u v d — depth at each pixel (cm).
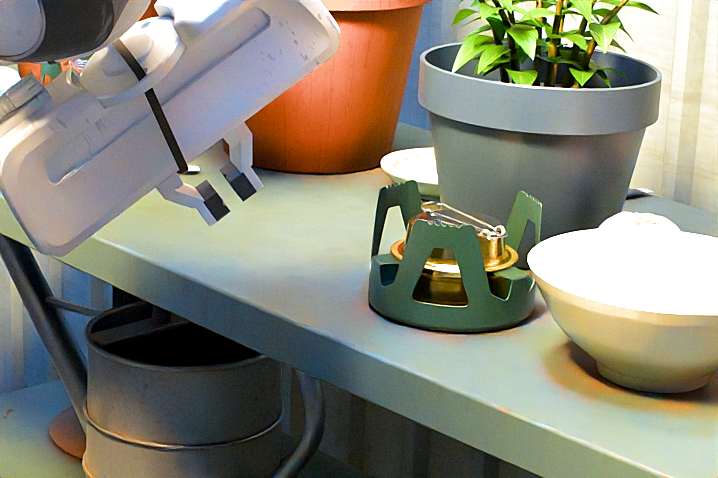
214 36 89.5
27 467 158.0
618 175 110.4
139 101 89.4
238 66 90.6
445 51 117.4
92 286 201.9
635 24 139.0
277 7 89.9
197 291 106.3
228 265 109.3
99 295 202.4
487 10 105.9
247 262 110.1
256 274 107.9
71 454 160.2
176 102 90.0
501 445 89.2
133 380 133.7
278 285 106.0
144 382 133.3
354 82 128.9
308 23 91.0
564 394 91.0
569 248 98.0
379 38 128.4
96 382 137.1
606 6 139.8
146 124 89.9
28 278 153.2
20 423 167.8
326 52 92.3
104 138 89.5
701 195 137.0
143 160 90.7
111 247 112.5
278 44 91.0
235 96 91.3
